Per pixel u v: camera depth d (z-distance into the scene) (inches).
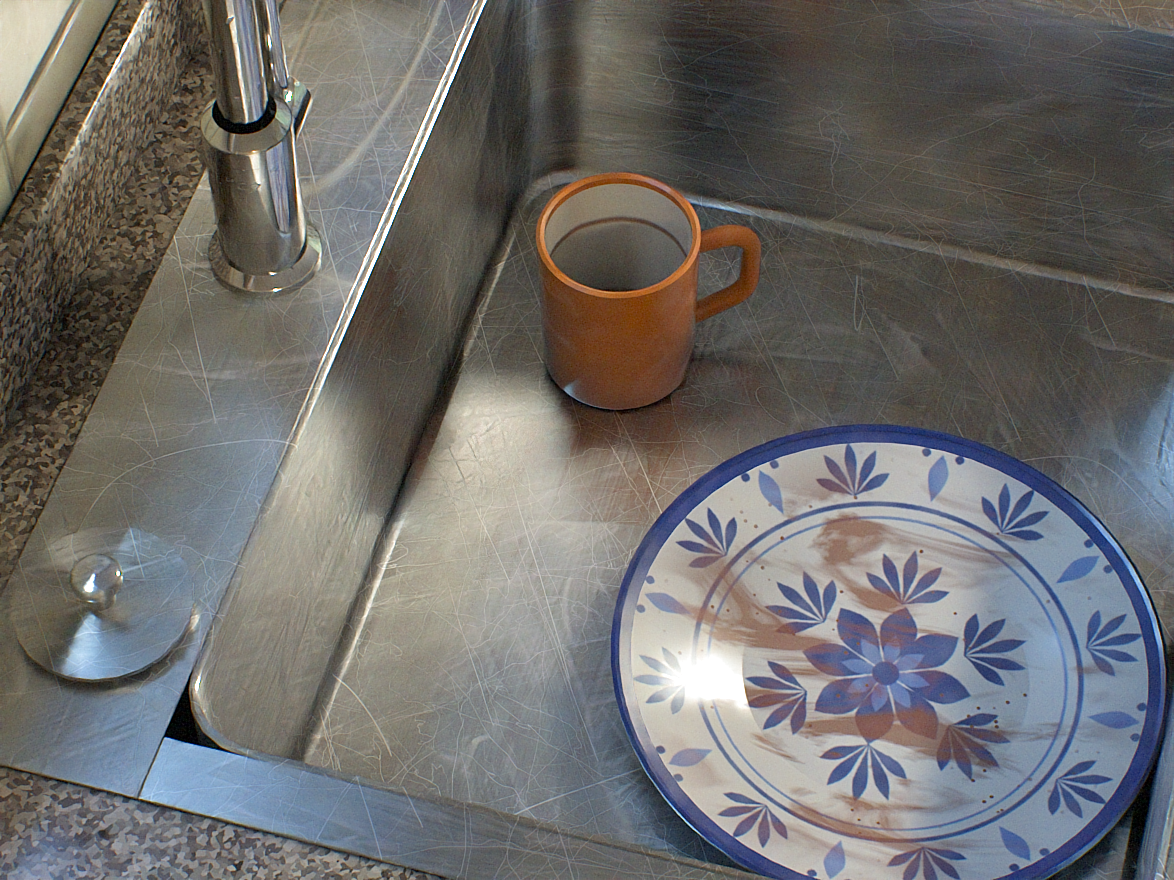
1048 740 55.52
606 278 61.74
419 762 55.79
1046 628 56.89
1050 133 59.55
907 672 56.45
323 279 53.19
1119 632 56.47
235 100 49.69
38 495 50.54
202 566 49.56
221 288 53.09
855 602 57.29
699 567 57.19
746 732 55.55
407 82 56.01
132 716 47.85
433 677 56.89
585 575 58.25
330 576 55.26
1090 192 60.57
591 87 62.26
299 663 54.43
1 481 50.72
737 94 61.19
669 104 62.01
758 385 60.98
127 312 52.88
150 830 46.71
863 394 60.82
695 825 53.72
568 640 57.36
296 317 52.68
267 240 52.05
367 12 57.10
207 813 46.79
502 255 63.03
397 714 56.41
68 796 47.08
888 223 63.03
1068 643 56.62
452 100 56.43
